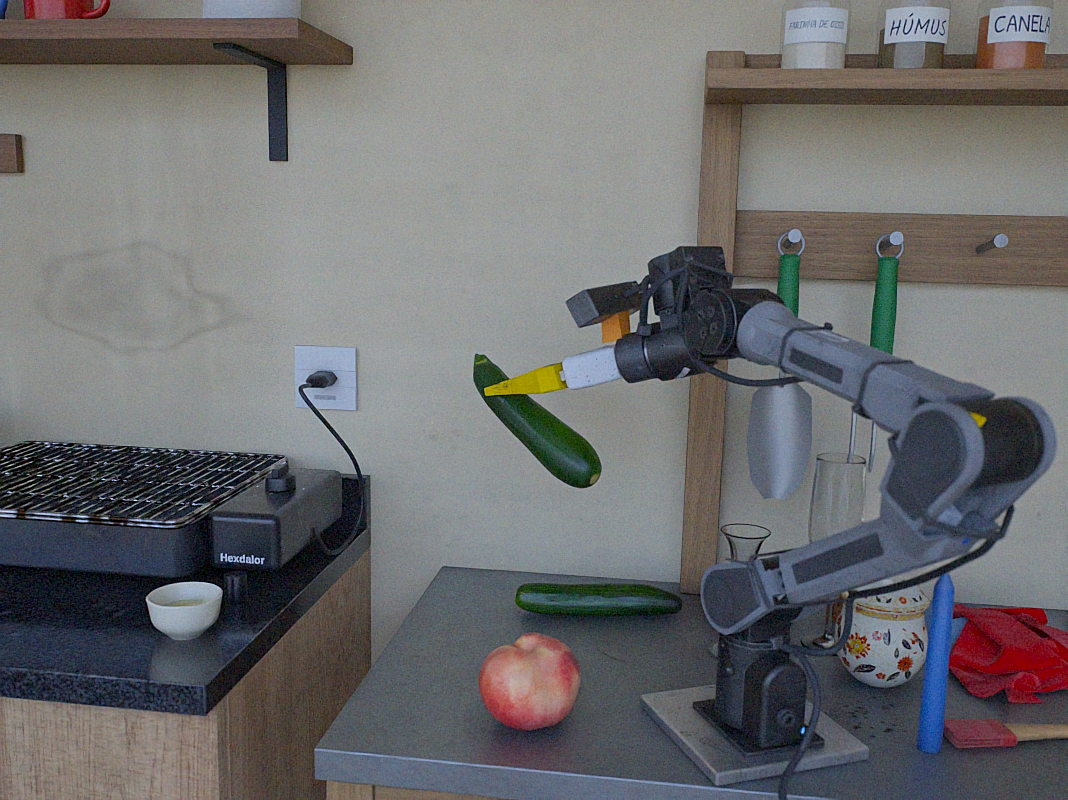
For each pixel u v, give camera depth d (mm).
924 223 1205
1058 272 1193
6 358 1435
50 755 976
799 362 824
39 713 970
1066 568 1272
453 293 1327
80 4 1211
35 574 1178
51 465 1412
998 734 937
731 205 1212
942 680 908
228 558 1113
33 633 1014
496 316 1323
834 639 1065
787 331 842
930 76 1024
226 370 1390
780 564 860
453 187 1303
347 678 1324
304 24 1125
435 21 1272
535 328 1319
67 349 1419
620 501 1341
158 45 1177
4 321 1426
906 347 1256
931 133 1211
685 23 1230
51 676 932
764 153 1242
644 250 1282
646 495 1334
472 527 1377
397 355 1352
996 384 1248
